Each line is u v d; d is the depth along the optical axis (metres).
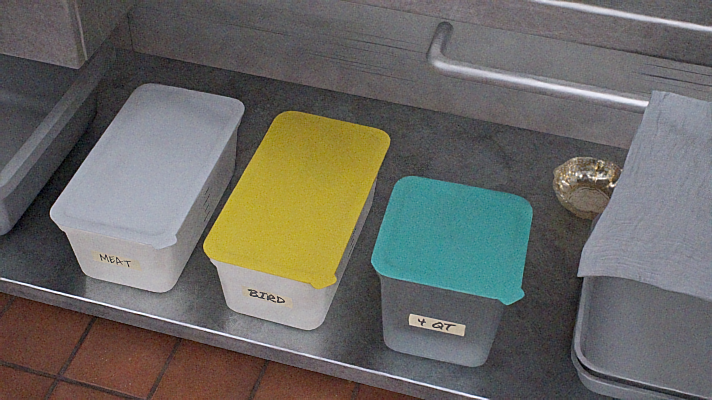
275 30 1.797
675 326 1.362
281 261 1.284
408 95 1.812
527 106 1.754
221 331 1.361
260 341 1.351
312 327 1.354
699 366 1.313
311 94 1.755
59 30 1.008
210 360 1.637
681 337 1.348
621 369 1.306
